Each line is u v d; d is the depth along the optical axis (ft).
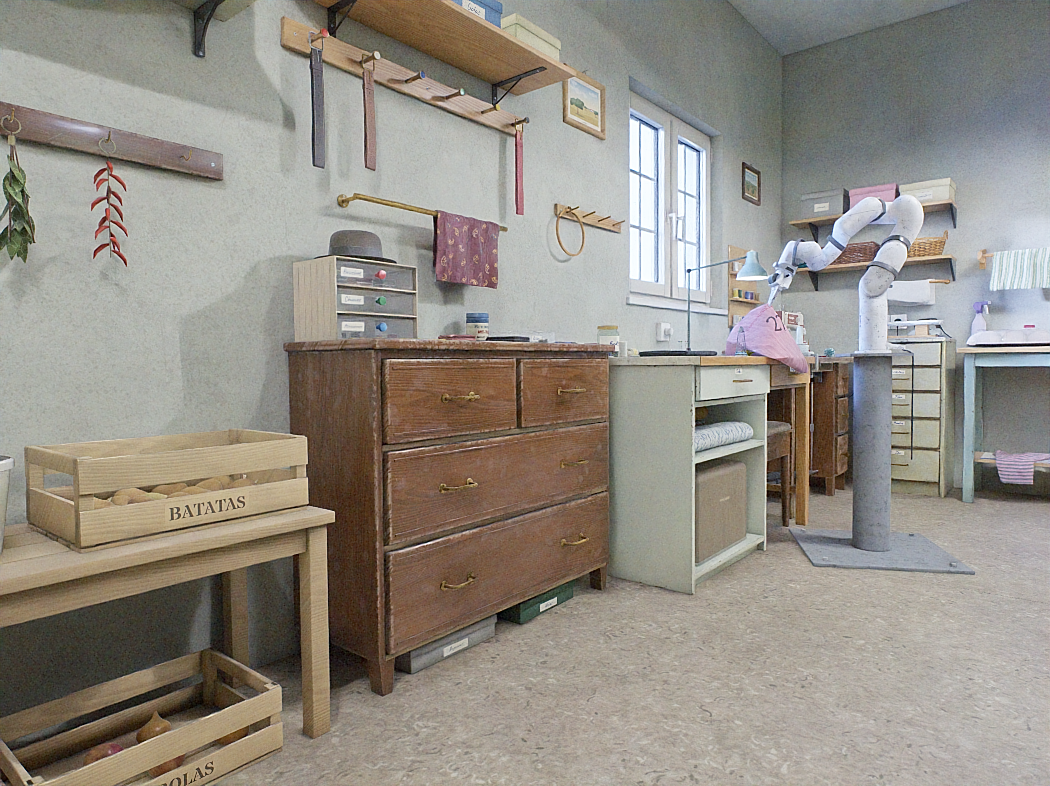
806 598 6.857
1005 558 8.169
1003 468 11.099
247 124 5.260
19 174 3.963
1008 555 8.292
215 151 5.069
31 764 3.977
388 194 6.338
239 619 5.058
